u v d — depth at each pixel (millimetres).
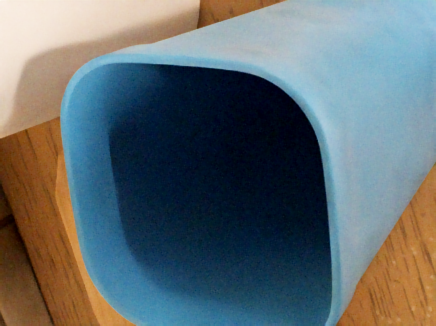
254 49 240
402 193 266
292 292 268
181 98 288
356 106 240
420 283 344
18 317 420
